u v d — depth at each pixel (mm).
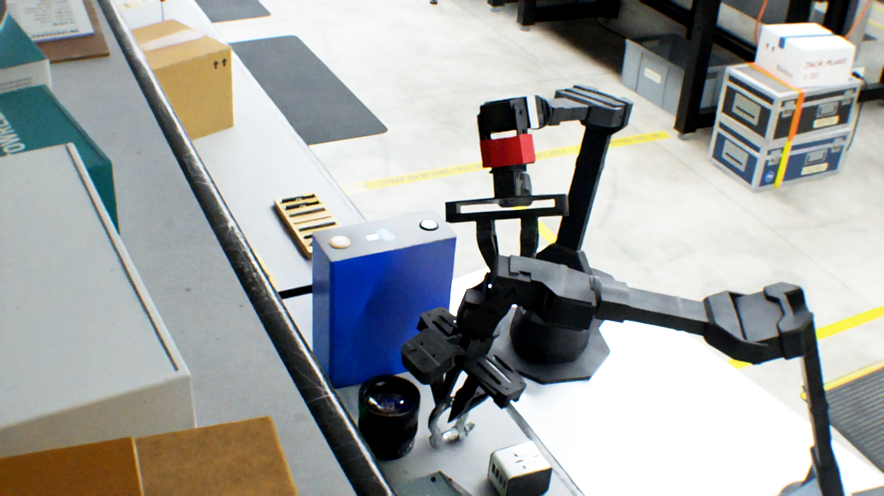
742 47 4285
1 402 314
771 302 1088
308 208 1646
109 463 228
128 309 364
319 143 3607
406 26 4760
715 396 1564
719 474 1409
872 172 3770
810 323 1050
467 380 1119
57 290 370
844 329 2819
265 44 4434
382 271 1215
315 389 455
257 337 484
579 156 1523
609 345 1666
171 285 516
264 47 4401
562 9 4845
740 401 1556
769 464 1431
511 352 1618
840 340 2770
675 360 1640
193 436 240
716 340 1059
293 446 421
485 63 4407
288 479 230
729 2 5585
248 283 523
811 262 3137
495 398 1094
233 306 504
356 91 4040
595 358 1618
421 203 3285
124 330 353
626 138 3837
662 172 3610
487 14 5003
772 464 1431
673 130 3942
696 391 1572
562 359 1599
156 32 1886
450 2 5131
